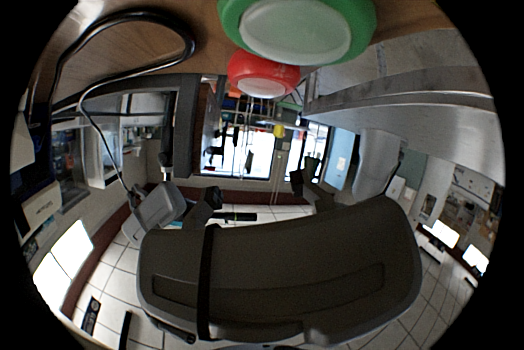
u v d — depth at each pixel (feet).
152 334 2.023
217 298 0.184
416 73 0.231
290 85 0.342
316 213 0.278
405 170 8.118
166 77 0.475
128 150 7.348
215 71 0.472
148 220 0.783
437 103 0.176
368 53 2.097
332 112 0.980
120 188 7.559
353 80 3.975
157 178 12.445
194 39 0.219
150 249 0.269
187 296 0.189
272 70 0.292
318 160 8.339
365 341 1.887
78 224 3.083
